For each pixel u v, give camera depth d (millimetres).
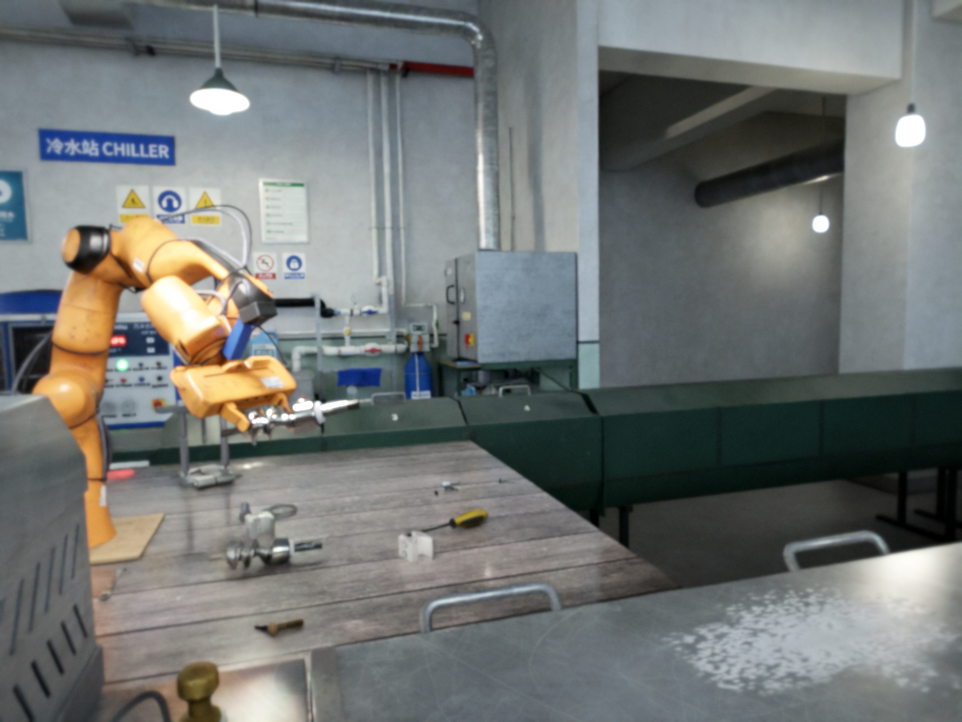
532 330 3372
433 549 1307
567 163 3488
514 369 3980
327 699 419
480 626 514
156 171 4304
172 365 3685
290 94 4513
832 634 488
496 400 2807
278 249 4567
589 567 1249
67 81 4116
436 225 4887
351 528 1502
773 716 394
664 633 497
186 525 1547
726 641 483
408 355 4899
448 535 1442
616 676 440
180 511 1659
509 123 4339
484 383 4027
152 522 1547
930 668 442
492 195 3740
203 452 2327
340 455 2275
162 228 1279
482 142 3715
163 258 1213
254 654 954
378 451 2328
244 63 4412
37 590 347
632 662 457
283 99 4502
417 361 4535
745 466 3029
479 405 2763
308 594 1154
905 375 3482
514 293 3327
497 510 1615
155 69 4257
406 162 4785
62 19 4083
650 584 1167
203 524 1552
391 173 4759
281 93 4496
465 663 460
